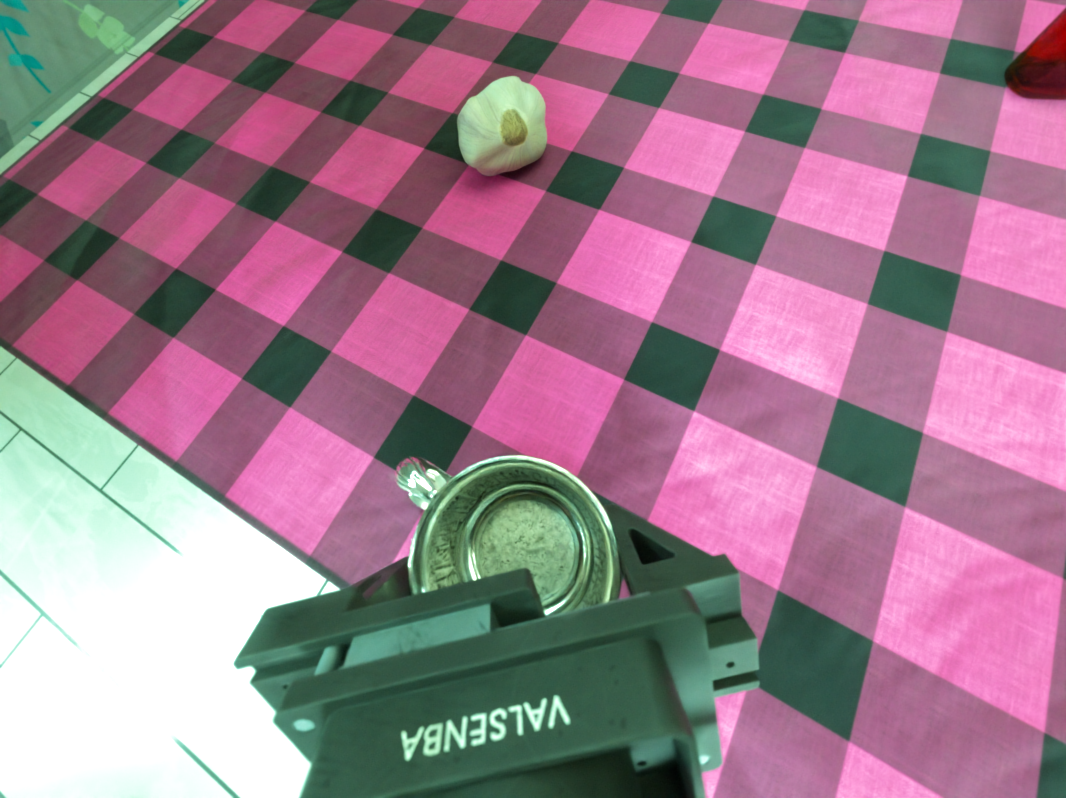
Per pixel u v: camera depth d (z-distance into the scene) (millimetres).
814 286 249
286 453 241
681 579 121
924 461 209
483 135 259
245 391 258
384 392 249
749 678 128
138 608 218
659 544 136
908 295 241
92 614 219
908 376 225
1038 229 249
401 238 290
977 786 165
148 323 283
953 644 181
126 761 194
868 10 331
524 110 266
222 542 227
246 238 303
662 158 295
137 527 234
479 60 351
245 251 298
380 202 304
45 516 241
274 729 193
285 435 245
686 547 132
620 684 81
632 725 74
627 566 131
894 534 199
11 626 221
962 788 165
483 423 237
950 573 191
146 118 363
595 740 74
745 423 223
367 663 96
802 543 201
